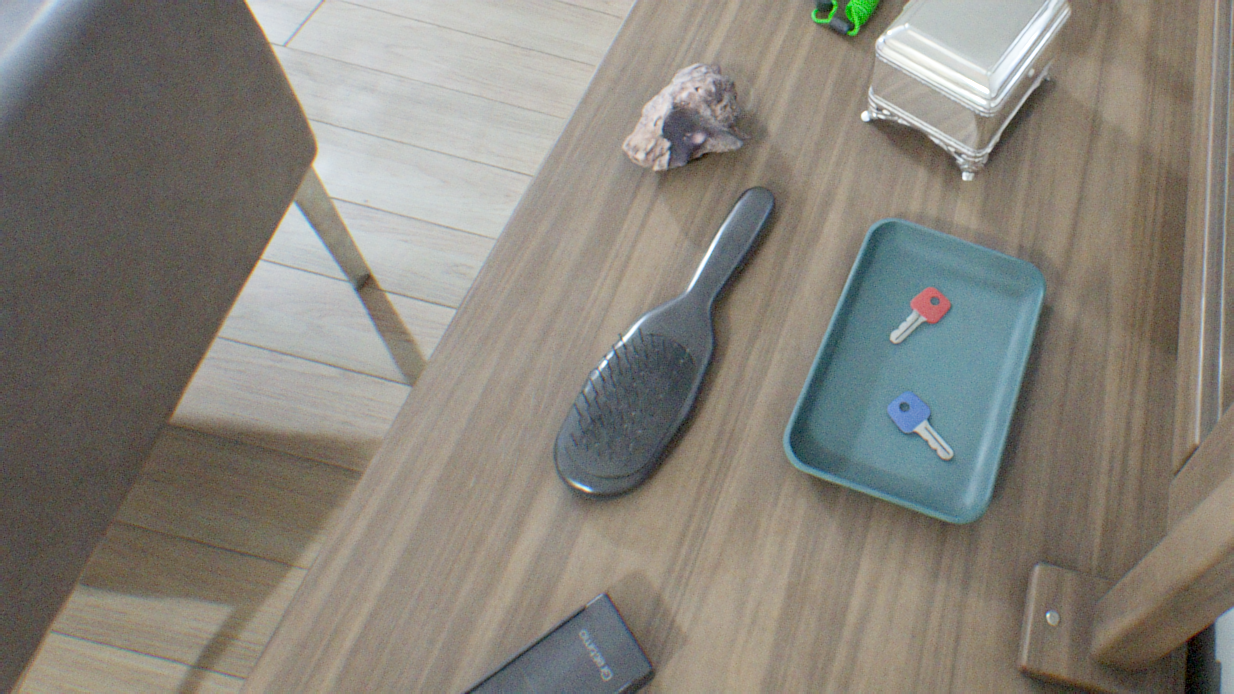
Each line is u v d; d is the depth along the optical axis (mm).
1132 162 819
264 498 1349
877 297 703
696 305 662
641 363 628
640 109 770
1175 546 477
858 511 618
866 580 595
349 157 1673
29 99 858
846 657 569
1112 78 872
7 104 842
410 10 1875
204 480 1350
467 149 1719
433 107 1758
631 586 573
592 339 655
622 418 605
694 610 571
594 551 580
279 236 1571
